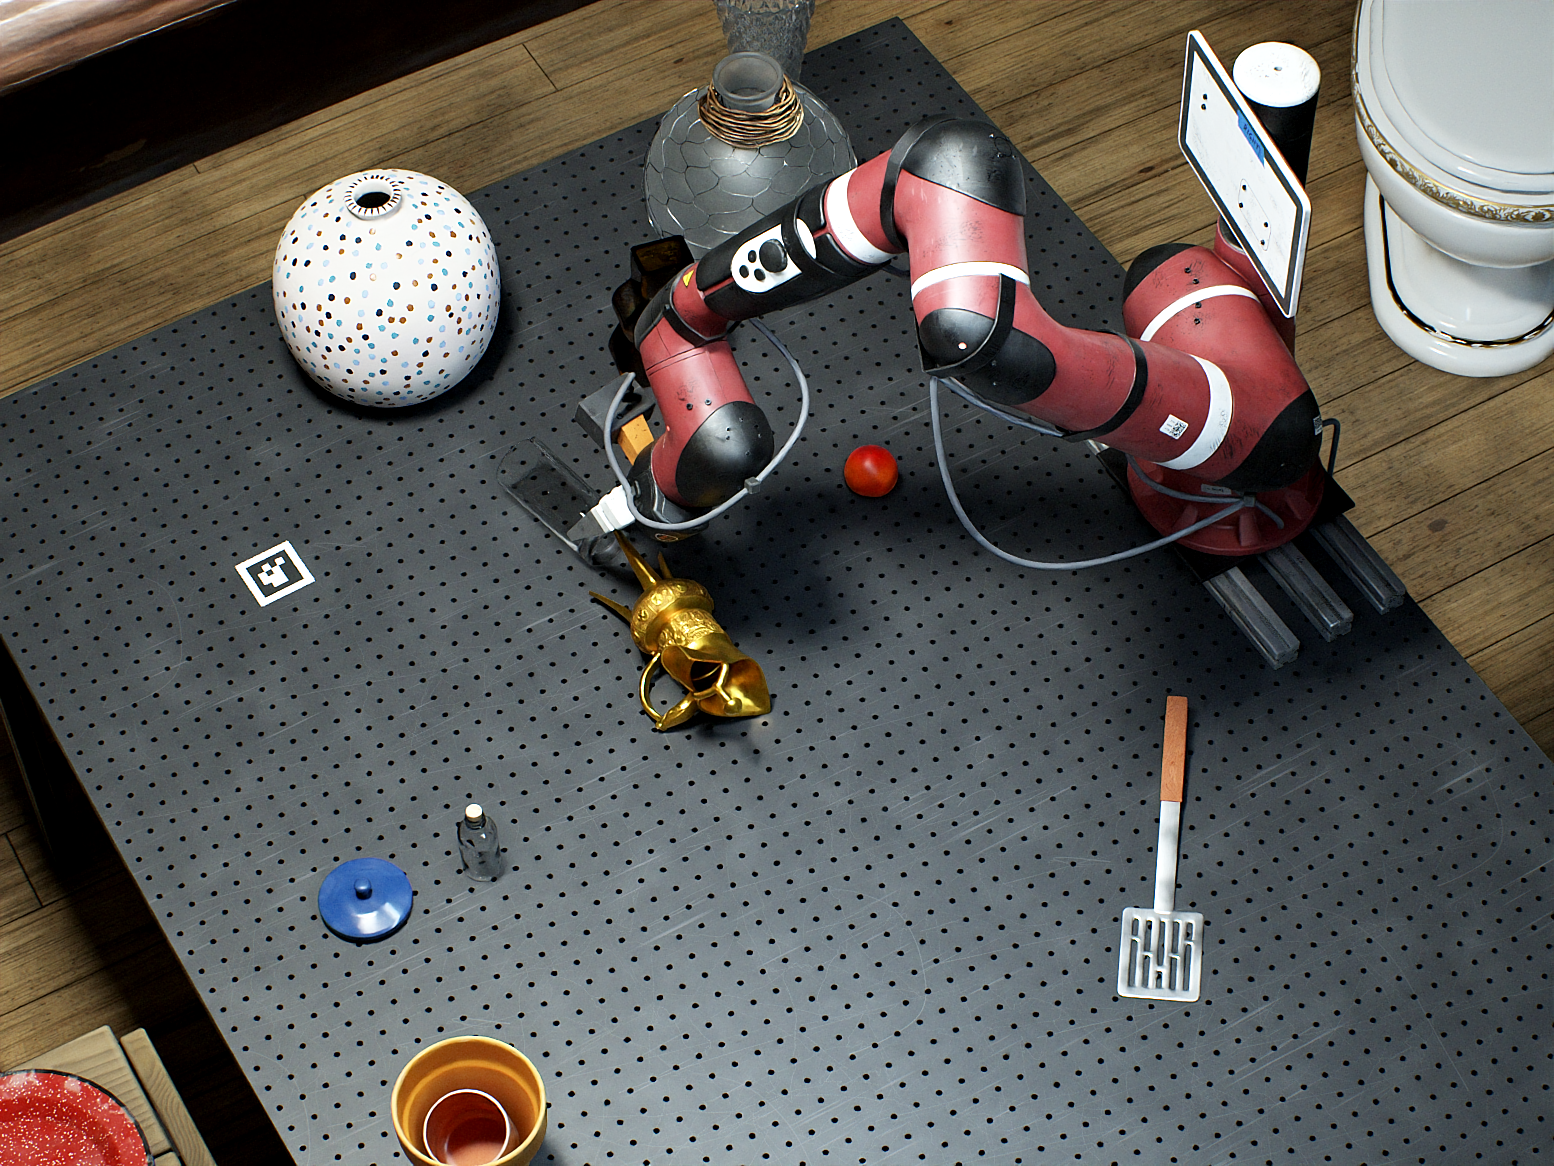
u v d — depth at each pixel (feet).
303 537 11.997
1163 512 11.835
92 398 12.399
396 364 11.950
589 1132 10.571
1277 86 10.321
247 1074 10.697
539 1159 10.514
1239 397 10.392
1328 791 11.313
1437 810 11.261
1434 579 15.293
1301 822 11.275
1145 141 16.959
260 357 12.507
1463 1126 10.542
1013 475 12.135
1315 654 11.652
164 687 11.610
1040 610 11.776
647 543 11.966
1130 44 17.383
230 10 6.112
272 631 11.750
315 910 11.067
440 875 11.147
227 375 12.456
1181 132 11.081
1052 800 11.334
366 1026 10.804
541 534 11.994
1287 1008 10.813
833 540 11.967
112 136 6.122
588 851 11.200
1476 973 10.879
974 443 12.225
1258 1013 10.804
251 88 6.214
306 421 12.318
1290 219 10.399
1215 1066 10.690
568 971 10.924
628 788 11.348
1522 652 15.043
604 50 17.385
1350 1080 10.650
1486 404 15.913
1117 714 11.510
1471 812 11.254
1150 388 10.100
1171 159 16.883
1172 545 11.792
